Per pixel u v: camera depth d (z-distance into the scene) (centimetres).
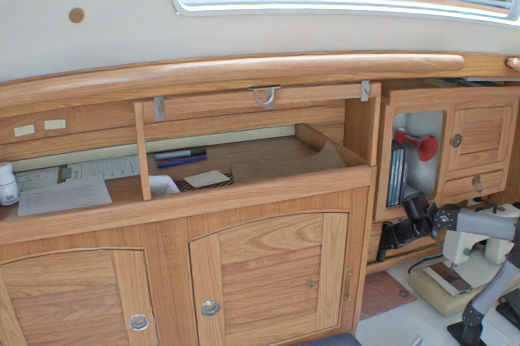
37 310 84.8
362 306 147.8
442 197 140.9
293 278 105.2
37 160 113.0
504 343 124.1
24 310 83.8
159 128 106.3
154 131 106.1
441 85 136.1
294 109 116.9
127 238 86.2
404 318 141.9
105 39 63.5
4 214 89.1
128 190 101.1
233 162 116.5
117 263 87.3
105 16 61.3
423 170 145.8
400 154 132.9
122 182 105.4
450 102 128.4
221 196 89.4
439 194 139.9
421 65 79.3
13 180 92.9
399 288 156.3
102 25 62.0
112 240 85.2
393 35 80.6
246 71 68.4
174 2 63.5
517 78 113.7
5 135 93.1
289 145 129.4
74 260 83.8
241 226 94.3
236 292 100.7
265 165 114.5
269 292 104.2
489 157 143.4
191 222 89.9
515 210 148.2
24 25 57.1
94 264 85.6
